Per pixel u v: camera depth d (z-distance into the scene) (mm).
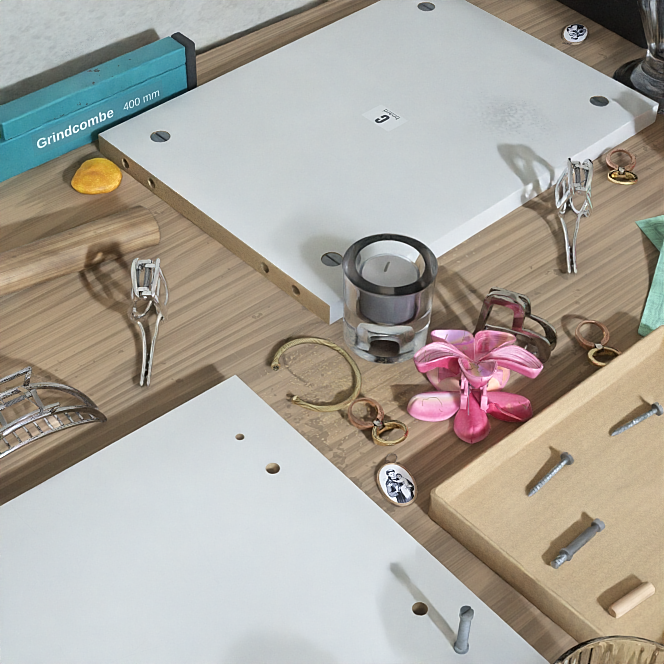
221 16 1189
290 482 803
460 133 1059
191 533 774
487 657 720
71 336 913
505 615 760
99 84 1042
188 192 998
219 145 1041
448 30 1167
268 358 902
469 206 994
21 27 1057
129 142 1041
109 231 950
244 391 855
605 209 1024
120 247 953
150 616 733
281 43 1180
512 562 761
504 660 719
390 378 891
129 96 1068
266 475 806
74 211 1008
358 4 1229
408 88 1102
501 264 976
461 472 806
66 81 1041
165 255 975
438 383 883
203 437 827
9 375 816
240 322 926
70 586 746
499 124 1069
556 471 826
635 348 886
